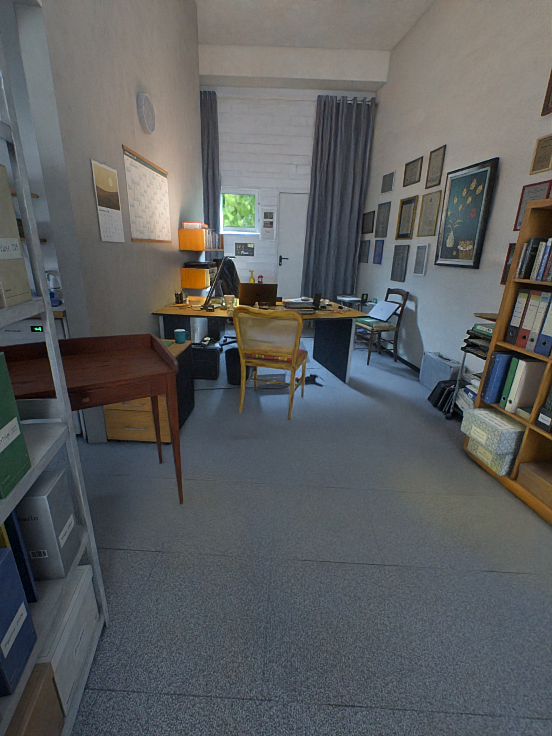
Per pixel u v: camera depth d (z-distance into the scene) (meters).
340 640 1.194
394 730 0.975
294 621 1.248
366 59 4.454
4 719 0.634
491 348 2.082
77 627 0.987
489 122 2.863
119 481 1.934
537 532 1.708
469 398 2.643
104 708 0.993
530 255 1.842
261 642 1.177
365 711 1.012
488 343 2.467
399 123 4.244
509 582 1.437
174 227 3.401
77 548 0.972
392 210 4.455
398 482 2.034
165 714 0.986
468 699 1.051
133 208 2.506
